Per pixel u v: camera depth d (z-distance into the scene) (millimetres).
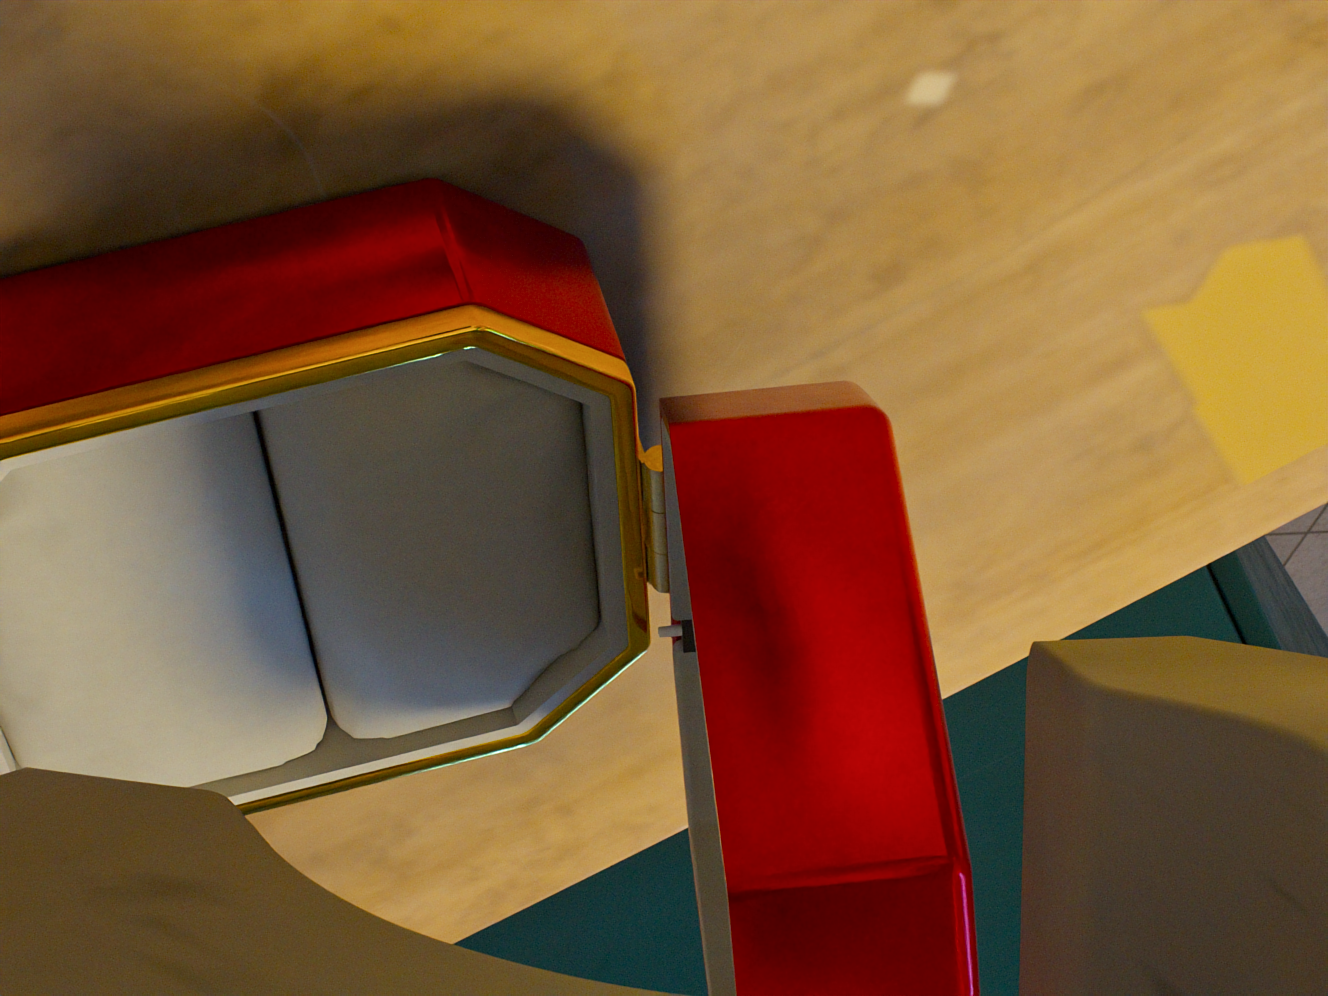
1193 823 165
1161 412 342
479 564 292
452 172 274
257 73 257
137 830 153
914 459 335
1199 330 330
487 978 124
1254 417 348
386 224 269
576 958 1622
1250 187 311
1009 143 294
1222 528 367
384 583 292
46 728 296
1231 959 163
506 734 319
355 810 364
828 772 233
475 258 268
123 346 261
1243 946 162
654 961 1599
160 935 132
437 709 314
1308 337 337
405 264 266
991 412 332
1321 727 155
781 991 229
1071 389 332
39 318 264
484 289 266
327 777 317
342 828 367
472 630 302
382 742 318
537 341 266
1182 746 165
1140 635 1551
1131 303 322
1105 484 351
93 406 257
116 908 137
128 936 132
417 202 270
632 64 269
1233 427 348
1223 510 364
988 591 363
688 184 285
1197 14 285
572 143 276
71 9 244
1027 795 201
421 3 255
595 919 1628
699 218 290
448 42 260
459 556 290
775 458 251
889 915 228
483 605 299
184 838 149
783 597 243
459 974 125
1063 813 185
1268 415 348
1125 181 304
